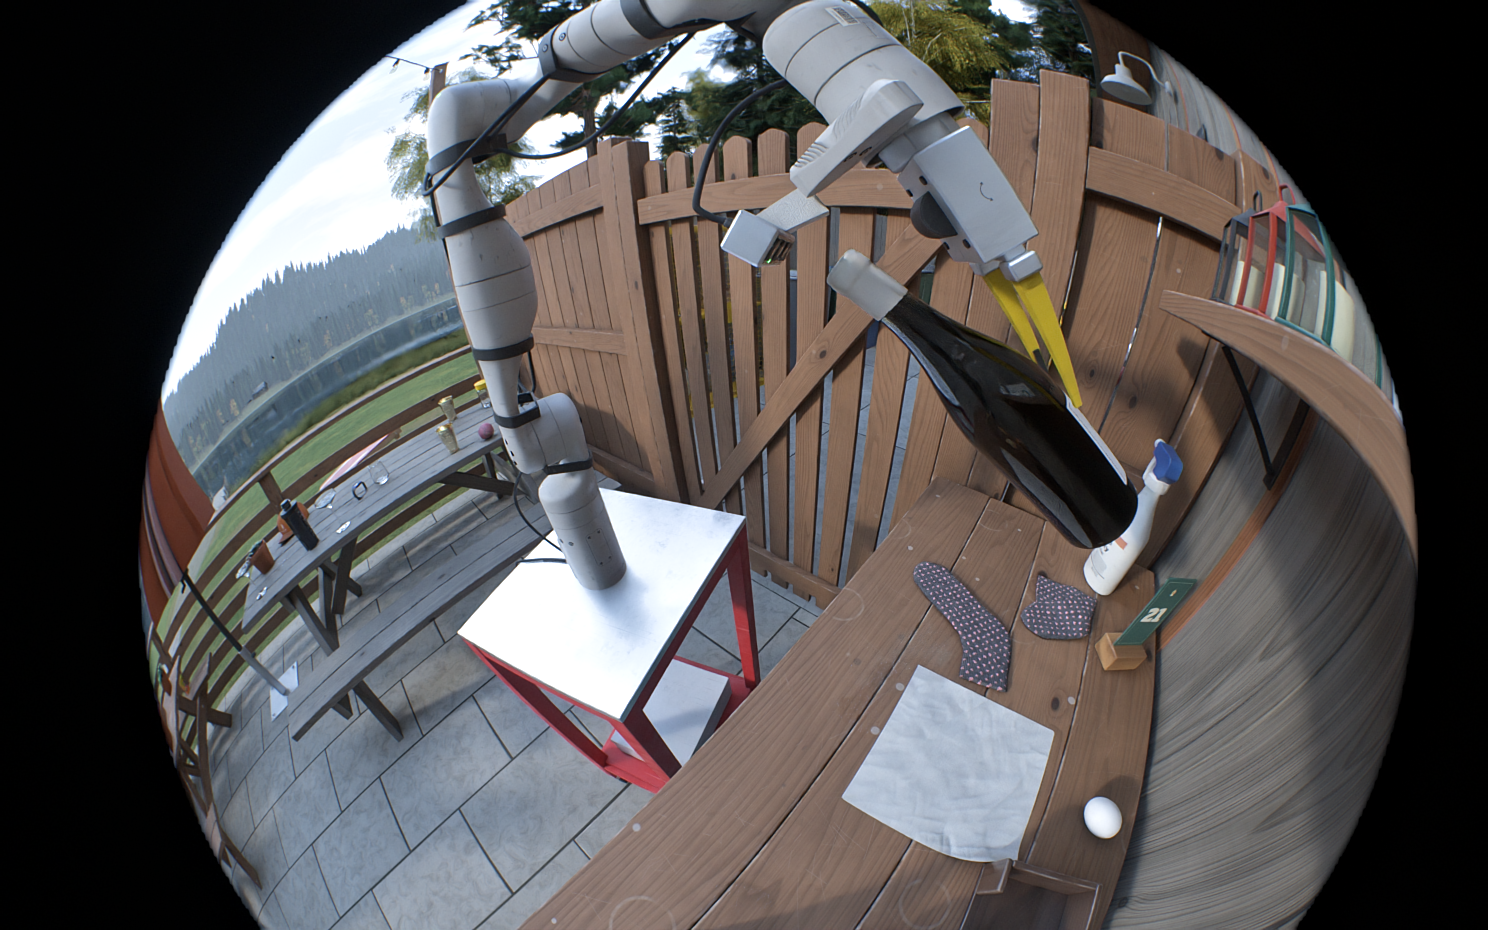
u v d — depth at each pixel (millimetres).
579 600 650
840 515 1308
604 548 624
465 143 183
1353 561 133
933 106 121
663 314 1248
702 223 936
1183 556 599
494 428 1592
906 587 647
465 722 1325
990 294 632
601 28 101
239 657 1142
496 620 614
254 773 805
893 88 97
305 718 801
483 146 202
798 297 932
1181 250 368
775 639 1661
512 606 638
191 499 556
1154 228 379
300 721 786
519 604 641
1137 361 549
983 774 420
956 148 135
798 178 165
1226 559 424
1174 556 642
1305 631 201
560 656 567
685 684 1166
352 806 946
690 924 313
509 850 997
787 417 1162
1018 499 890
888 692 513
